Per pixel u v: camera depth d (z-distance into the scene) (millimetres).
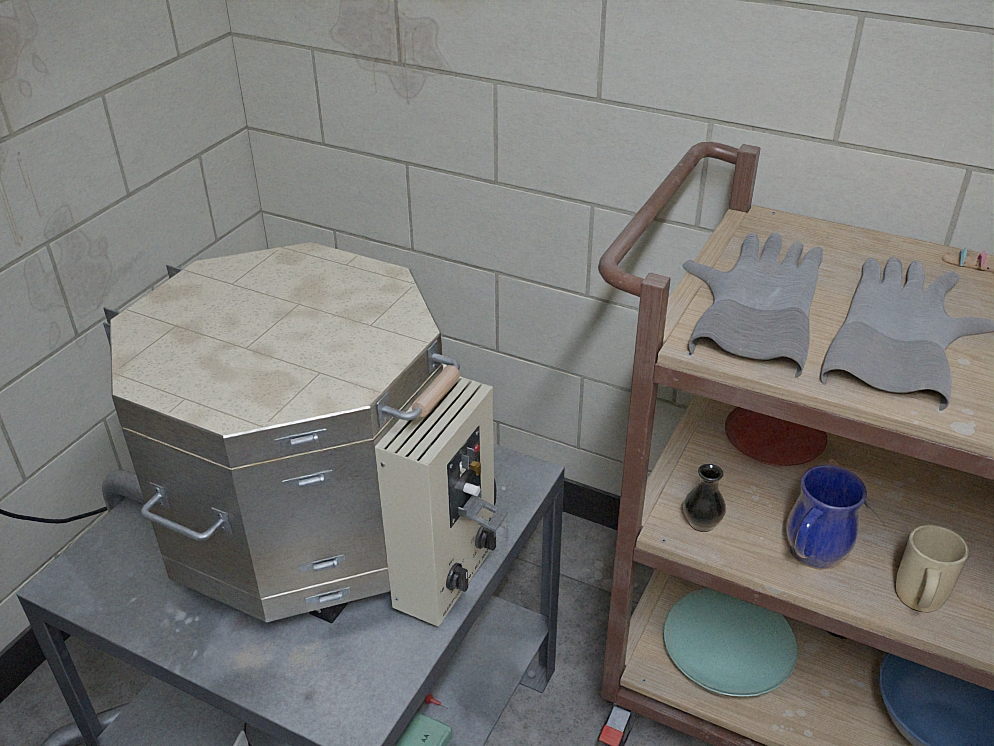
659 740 1832
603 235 1841
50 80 1635
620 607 1598
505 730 1852
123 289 1914
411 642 1346
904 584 1370
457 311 2120
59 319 1792
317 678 1301
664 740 1832
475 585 1424
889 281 1374
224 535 1239
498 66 1746
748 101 1573
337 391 1180
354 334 1274
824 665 1724
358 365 1221
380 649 1337
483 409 1279
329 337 1269
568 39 1656
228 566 1279
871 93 1480
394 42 1818
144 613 1389
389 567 1325
